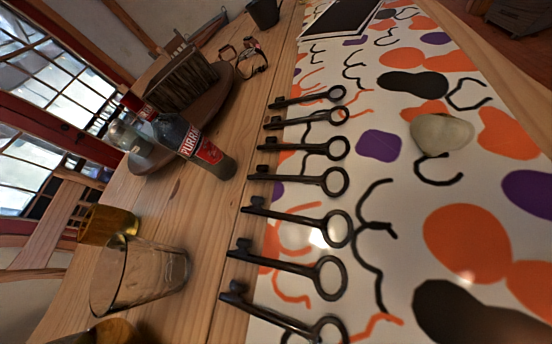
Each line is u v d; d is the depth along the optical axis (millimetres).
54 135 1059
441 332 76
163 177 331
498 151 102
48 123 1020
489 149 106
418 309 88
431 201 114
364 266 116
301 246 144
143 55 1719
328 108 208
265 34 486
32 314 880
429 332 79
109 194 461
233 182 227
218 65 414
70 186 519
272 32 467
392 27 231
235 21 880
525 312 65
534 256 71
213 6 1361
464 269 86
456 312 78
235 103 337
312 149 182
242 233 181
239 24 768
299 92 252
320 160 177
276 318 117
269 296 135
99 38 1291
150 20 1509
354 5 294
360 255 120
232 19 1459
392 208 125
